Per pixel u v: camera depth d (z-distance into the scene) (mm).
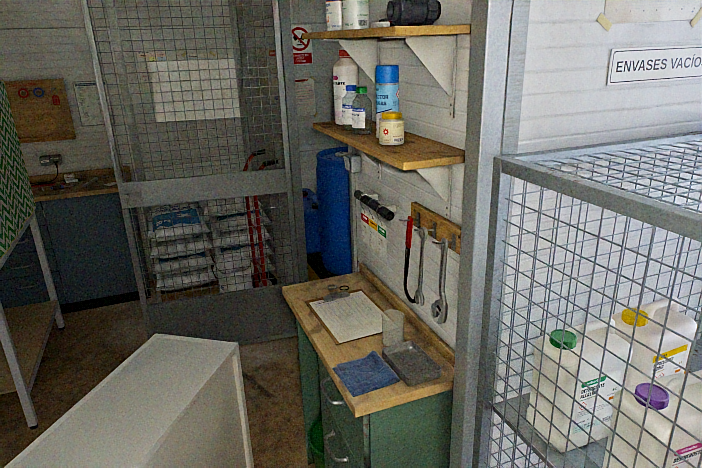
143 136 3868
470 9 1185
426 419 1468
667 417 837
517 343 1383
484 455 1405
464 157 1240
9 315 3259
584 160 1189
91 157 3785
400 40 1522
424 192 1533
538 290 1348
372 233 1839
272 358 3138
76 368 3098
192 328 3129
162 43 3712
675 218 748
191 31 3755
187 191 2828
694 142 1305
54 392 2889
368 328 1706
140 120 3824
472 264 1239
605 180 1250
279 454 2408
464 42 1227
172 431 1552
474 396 1389
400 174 1665
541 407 1203
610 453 961
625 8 1153
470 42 1205
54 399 2831
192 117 2728
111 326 3550
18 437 2562
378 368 1486
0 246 2456
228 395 1896
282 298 3234
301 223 3129
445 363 1518
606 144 1212
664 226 766
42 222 3430
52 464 1377
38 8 3381
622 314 1224
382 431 1420
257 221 3250
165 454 1524
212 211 3601
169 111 2686
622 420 993
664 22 1209
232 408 1935
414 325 1706
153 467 1469
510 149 1164
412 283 1711
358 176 2018
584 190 900
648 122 1295
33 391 2902
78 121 3678
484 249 1234
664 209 764
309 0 3985
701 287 1607
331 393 1652
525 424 1272
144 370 1763
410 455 1493
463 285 1292
